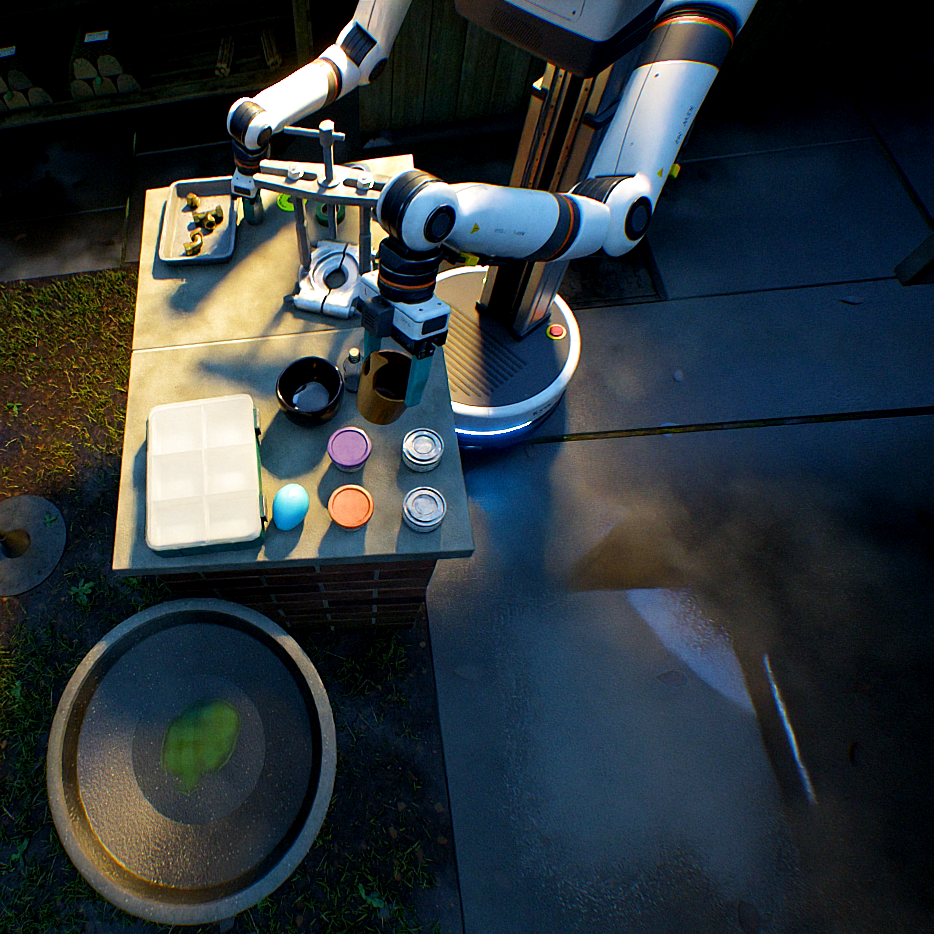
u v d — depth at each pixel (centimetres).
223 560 103.0
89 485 205.3
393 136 249.8
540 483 182.6
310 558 101.1
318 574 120.1
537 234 67.9
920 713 146.5
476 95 230.6
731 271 201.9
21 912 157.9
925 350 181.7
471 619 170.1
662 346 194.7
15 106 274.0
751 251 203.8
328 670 170.4
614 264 209.5
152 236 135.7
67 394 221.8
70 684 107.3
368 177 98.0
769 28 210.0
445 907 145.2
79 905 156.6
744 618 160.2
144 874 97.2
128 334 228.2
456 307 180.8
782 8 204.4
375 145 249.0
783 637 157.1
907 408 175.8
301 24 237.2
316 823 93.3
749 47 215.7
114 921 154.0
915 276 127.2
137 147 270.3
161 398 118.0
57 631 186.5
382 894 146.3
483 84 226.9
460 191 63.8
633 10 83.9
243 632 109.8
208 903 91.6
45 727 175.6
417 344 67.6
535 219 66.8
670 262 206.7
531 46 93.7
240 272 127.7
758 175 215.7
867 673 151.3
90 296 238.9
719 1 69.4
